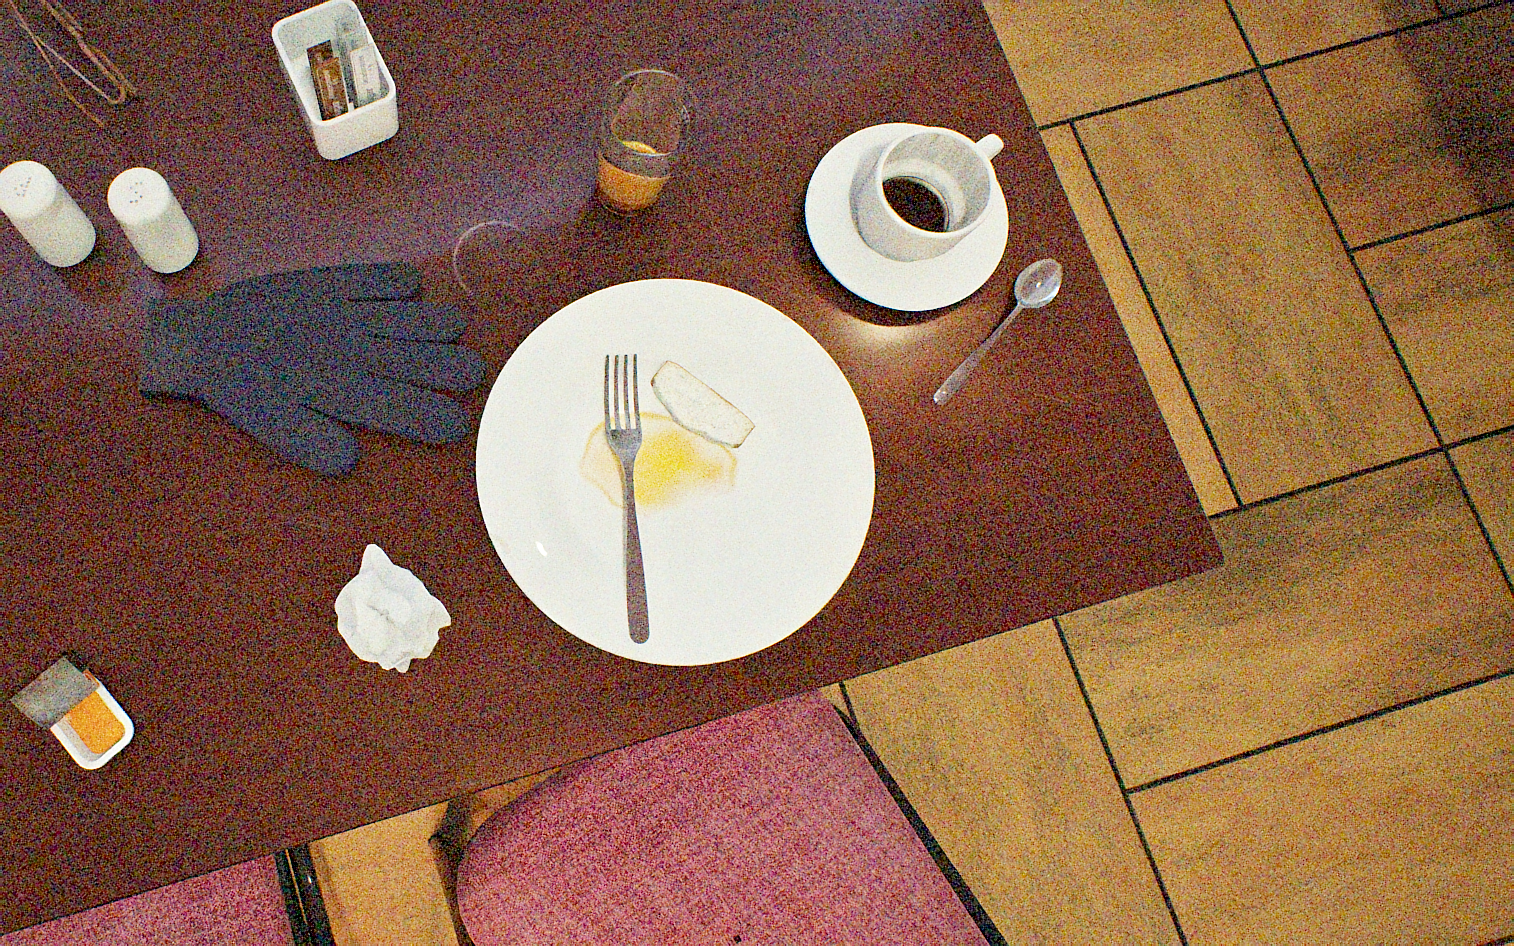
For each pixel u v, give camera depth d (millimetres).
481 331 812
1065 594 775
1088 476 792
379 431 782
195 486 787
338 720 755
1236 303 1615
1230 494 1558
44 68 853
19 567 775
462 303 816
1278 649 1514
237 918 994
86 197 832
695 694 760
